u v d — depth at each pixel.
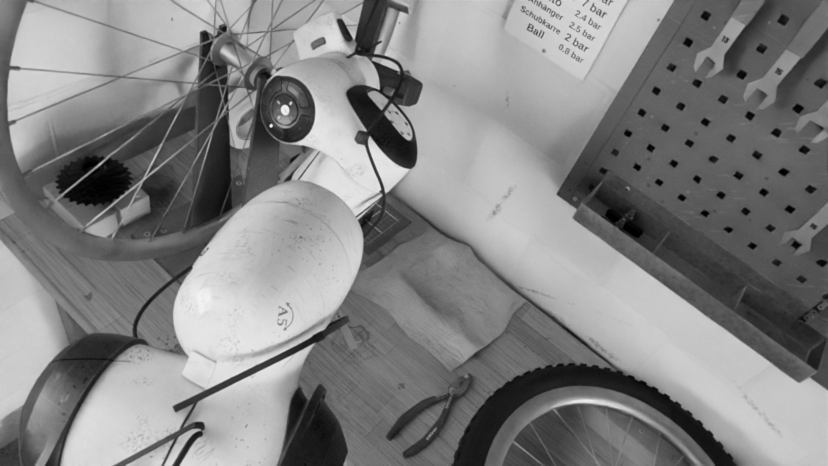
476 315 1.116
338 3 1.122
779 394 0.953
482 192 1.134
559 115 0.952
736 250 0.858
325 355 0.990
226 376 0.393
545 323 1.149
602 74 0.875
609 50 0.851
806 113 0.718
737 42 0.726
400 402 0.970
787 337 0.867
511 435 0.892
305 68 0.641
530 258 1.144
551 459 0.906
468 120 1.068
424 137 1.155
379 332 1.044
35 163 1.102
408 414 0.948
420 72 1.083
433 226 1.264
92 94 1.105
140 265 1.009
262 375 0.397
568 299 1.133
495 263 1.207
